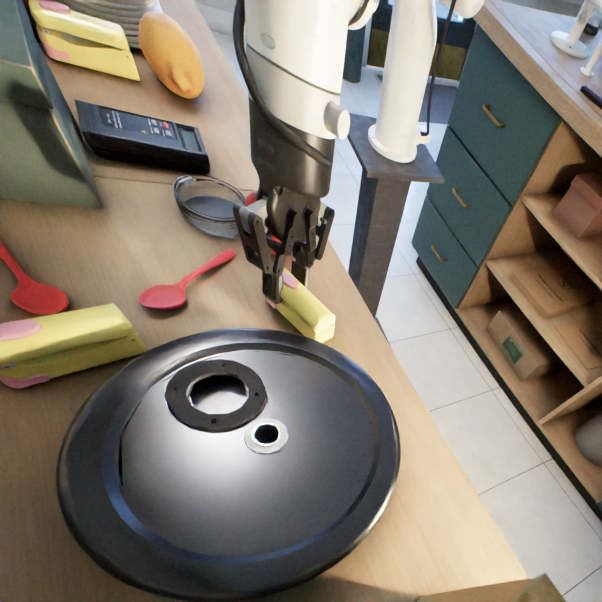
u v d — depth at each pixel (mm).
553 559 1389
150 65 582
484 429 1622
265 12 282
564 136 1260
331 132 329
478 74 1400
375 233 1028
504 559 379
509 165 1369
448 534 374
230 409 344
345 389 374
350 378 376
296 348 376
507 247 1597
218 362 343
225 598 254
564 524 1482
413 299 1948
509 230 1508
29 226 423
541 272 1618
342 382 377
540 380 1733
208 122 611
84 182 438
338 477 322
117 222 460
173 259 456
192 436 306
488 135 1417
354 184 2312
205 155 530
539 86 1196
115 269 426
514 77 1288
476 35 1375
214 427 310
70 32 548
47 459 316
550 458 1642
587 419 1679
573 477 1583
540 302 1503
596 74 1290
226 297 451
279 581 265
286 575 268
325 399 360
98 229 447
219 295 449
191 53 580
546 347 1662
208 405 340
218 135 603
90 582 284
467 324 1802
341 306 502
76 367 348
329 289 511
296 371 368
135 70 590
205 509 281
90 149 505
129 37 620
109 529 256
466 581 356
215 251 483
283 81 300
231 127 624
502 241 1545
